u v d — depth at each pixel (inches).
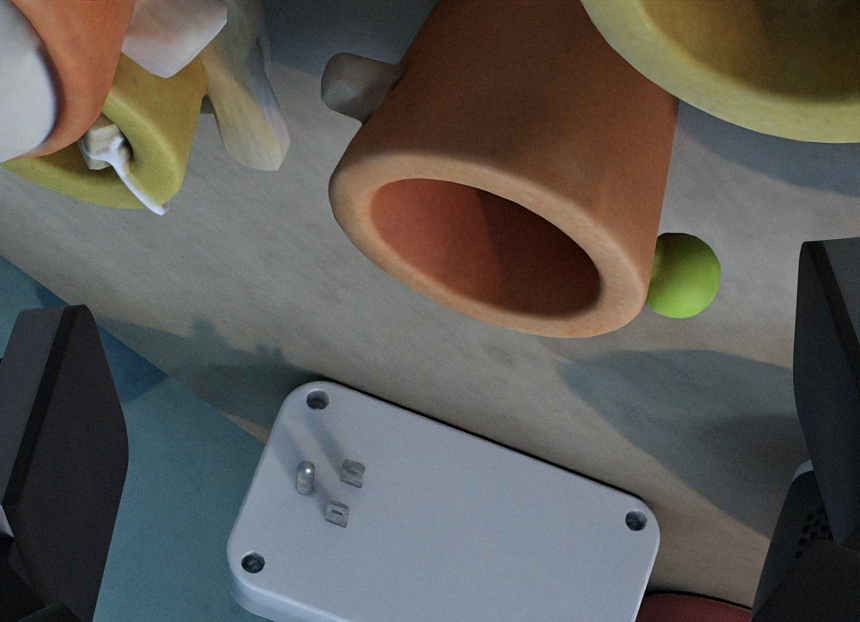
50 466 6.01
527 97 9.29
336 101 9.82
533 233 10.93
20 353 6.34
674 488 17.54
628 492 18.16
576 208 9.22
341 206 10.21
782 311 12.86
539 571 17.73
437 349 16.04
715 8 7.70
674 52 7.67
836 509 6.28
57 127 7.97
